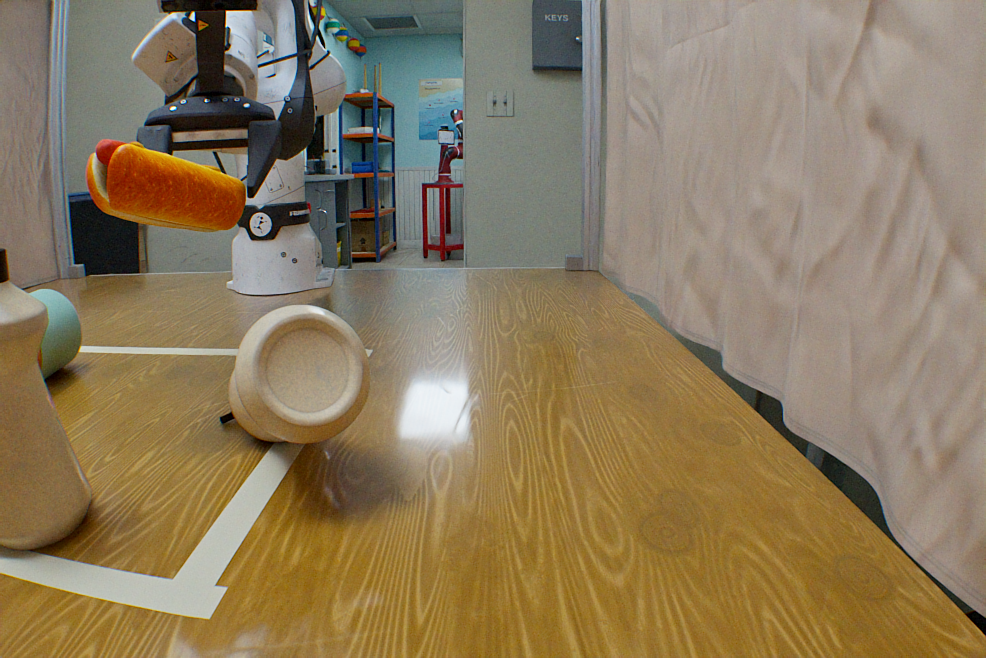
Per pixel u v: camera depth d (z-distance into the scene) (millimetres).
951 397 220
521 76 2423
